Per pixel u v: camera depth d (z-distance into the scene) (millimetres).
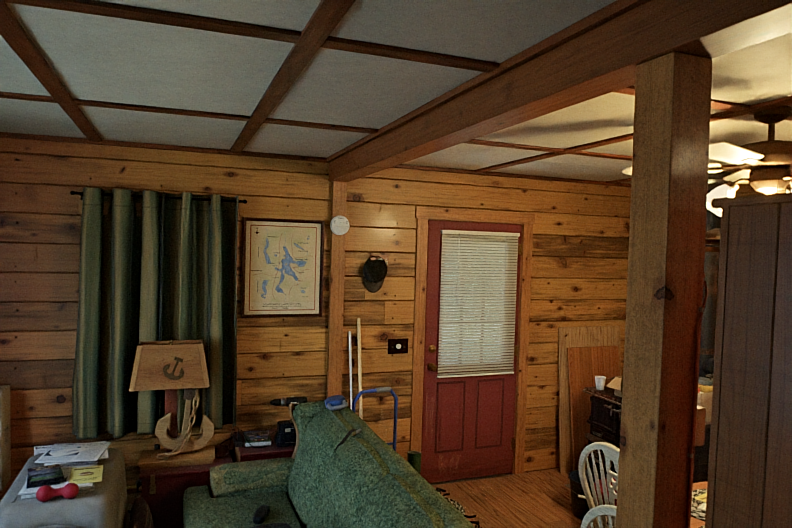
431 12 1528
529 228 4731
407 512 2111
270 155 3967
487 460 4706
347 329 4244
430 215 4415
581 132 2990
